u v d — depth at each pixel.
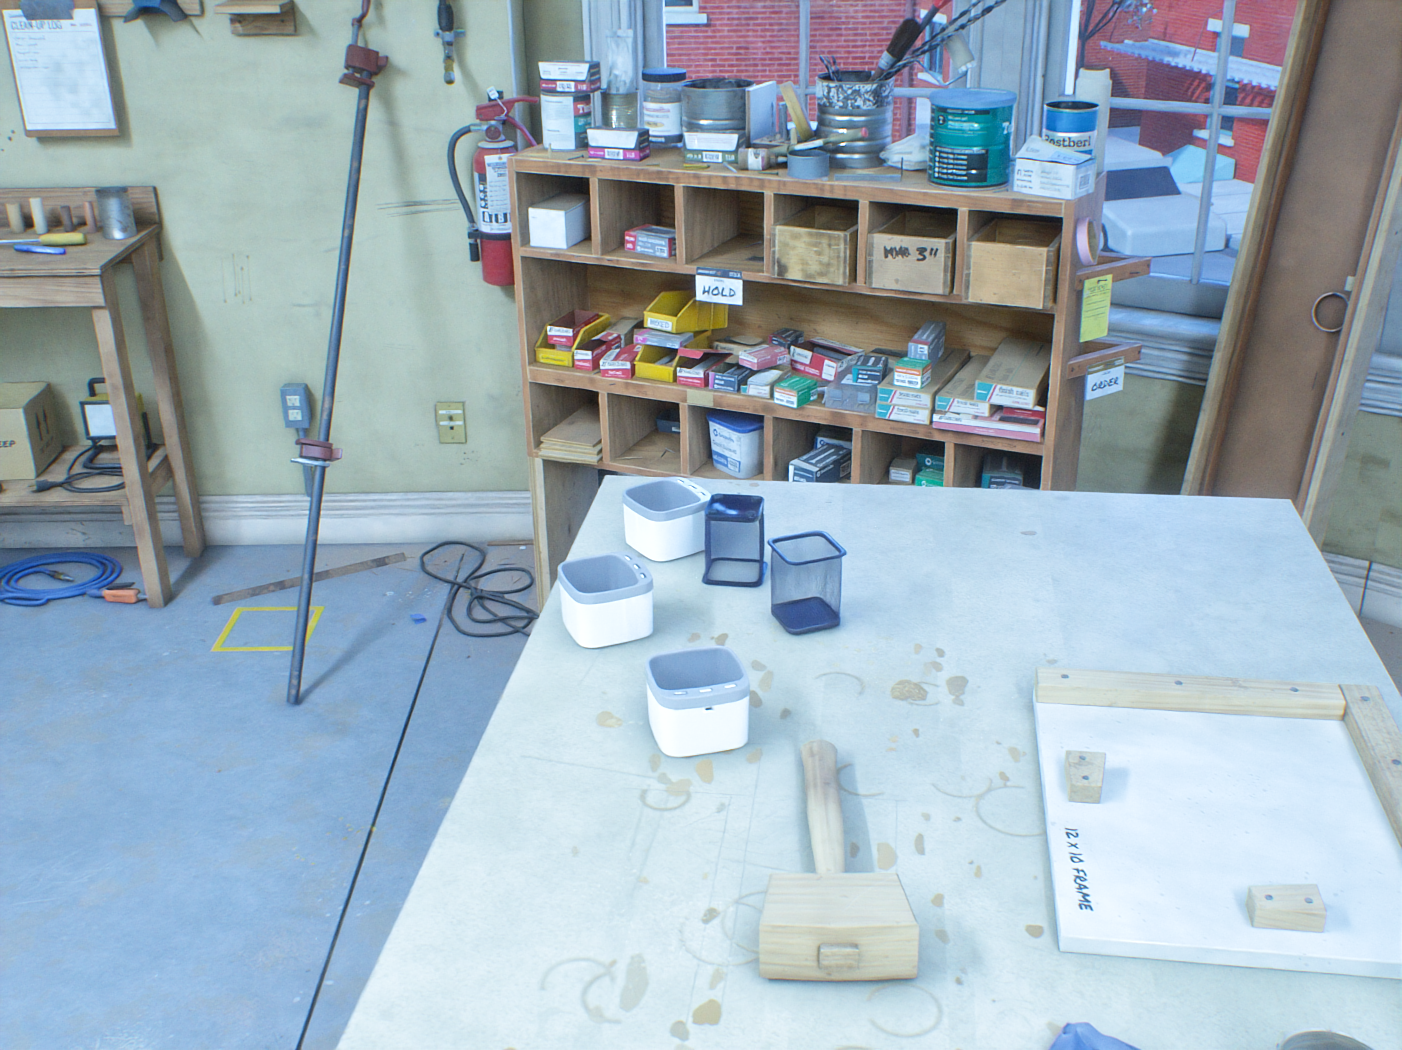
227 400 3.926
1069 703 1.626
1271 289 3.342
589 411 3.637
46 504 3.623
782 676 1.726
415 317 3.833
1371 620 3.599
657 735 1.591
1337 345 3.249
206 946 2.600
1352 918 1.305
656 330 3.347
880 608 1.873
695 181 3.065
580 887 1.386
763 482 2.239
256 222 3.730
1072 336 2.963
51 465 3.817
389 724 3.240
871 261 2.956
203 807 2.972
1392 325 3.345
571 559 2.011
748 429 3.268
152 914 2.679
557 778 1.546
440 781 3.042
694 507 1.988
